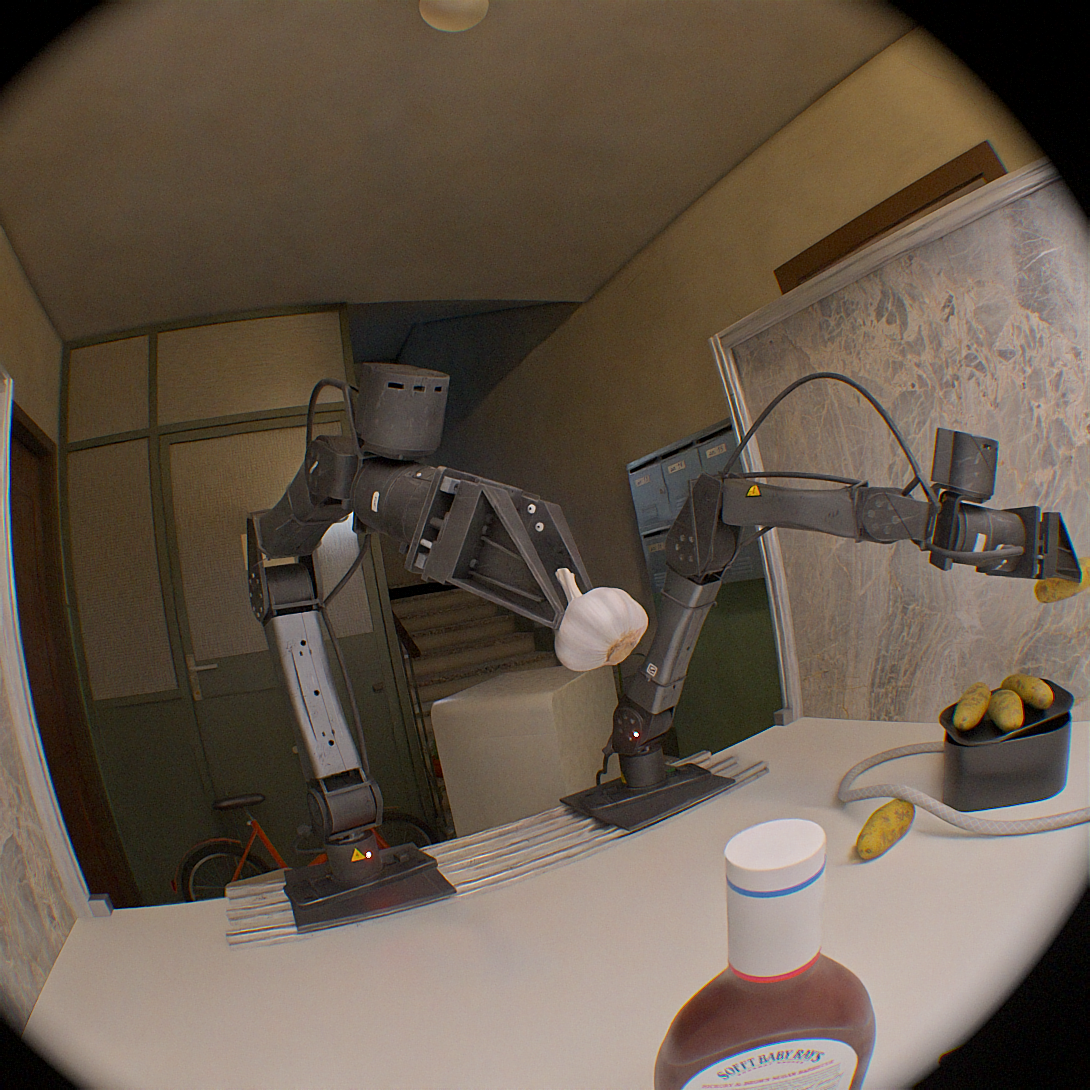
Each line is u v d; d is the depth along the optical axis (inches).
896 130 48.84
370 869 26.17
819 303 35.55
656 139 70.37
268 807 92.15
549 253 102.68
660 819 30.24
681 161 76.08
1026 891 11.71
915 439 30.96
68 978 16.26
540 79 56.47
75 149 45.30
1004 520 18.00
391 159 68.56
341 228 82.69
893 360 31.23
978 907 12.64
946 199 47.13
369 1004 17.22
